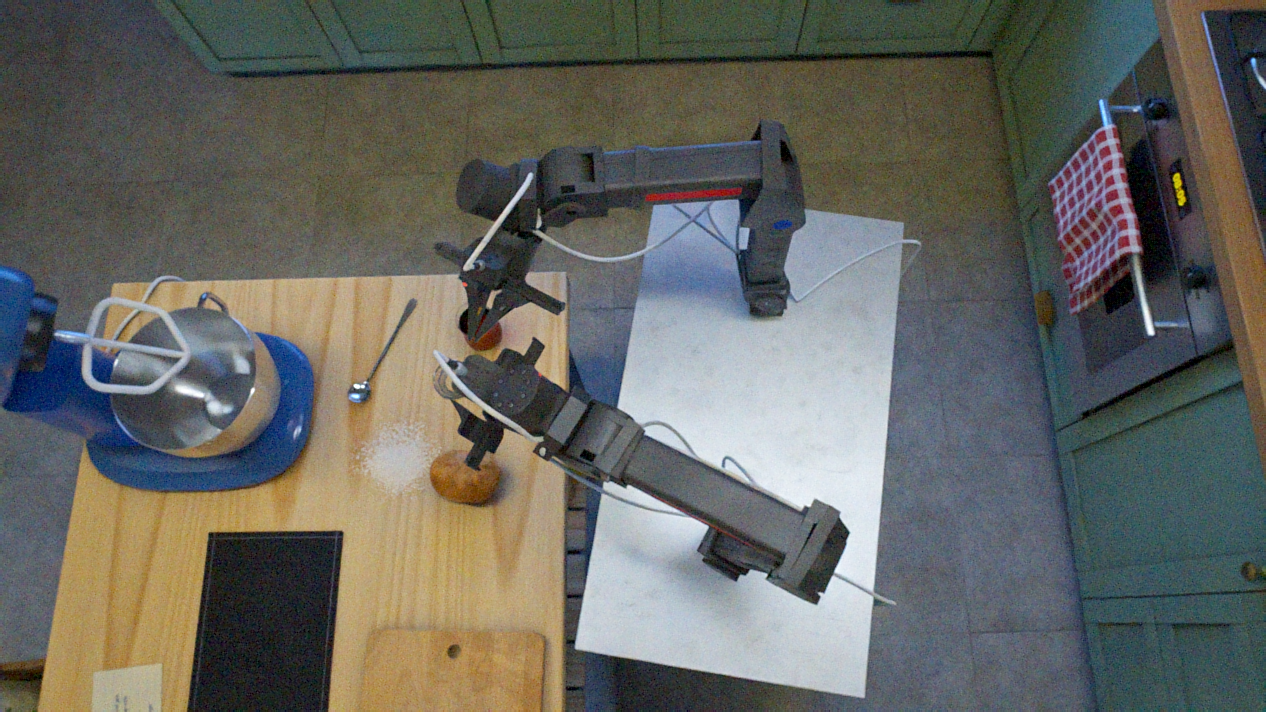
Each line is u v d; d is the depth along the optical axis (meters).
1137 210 1.641
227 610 1.206
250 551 1.231
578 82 2.512
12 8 2.638
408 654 1.168
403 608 1.206
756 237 1.078
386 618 1.202
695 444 1.297
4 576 2.112
